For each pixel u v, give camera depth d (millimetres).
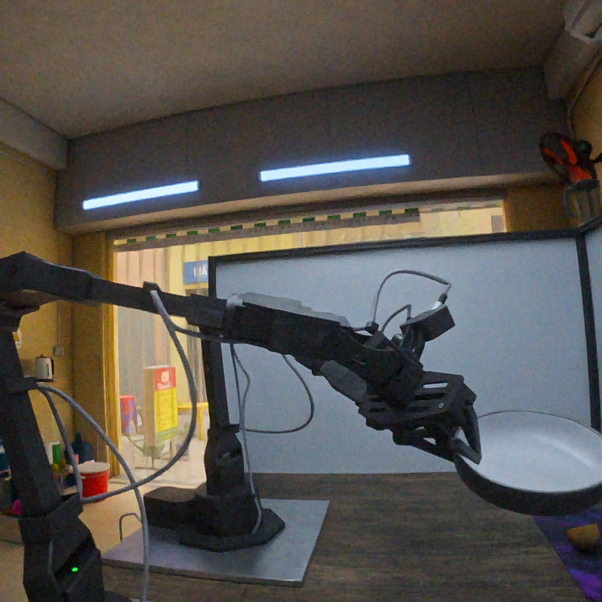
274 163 3449
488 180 3170
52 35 2519
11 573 2069
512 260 1139
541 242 1126
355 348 403
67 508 393
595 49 2402
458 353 1151
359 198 3561
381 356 405
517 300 1129
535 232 1113
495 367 1127
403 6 2470
